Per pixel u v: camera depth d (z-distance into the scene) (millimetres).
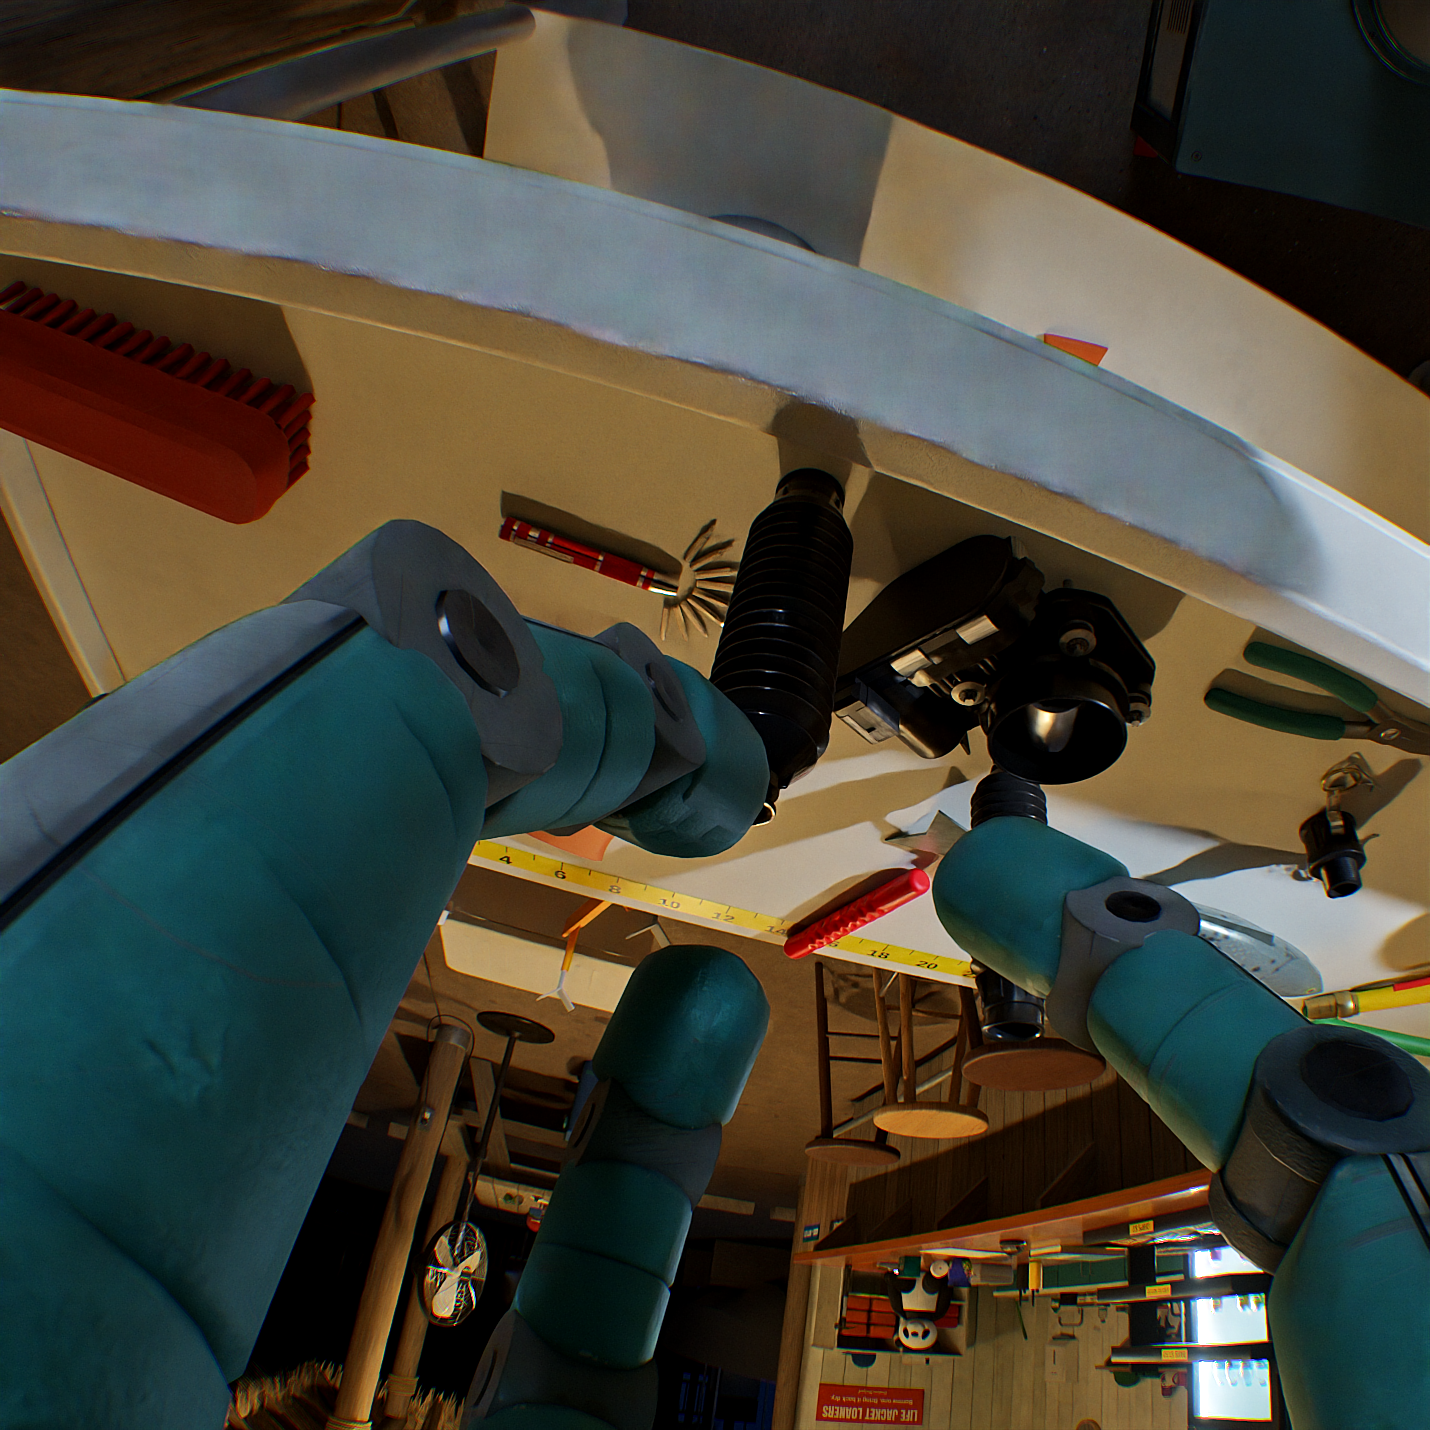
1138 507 265
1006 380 291
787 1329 5643
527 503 408
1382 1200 60
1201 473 305
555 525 419
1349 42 557
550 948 2084
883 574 427
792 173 785
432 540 57
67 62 361
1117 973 103
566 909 2158
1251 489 317
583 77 707
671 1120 120
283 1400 3964
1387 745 483
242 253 202
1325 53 571
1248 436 968
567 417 366
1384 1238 57
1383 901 635
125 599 487
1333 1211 63
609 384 239
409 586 51
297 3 550
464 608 56
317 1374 4746
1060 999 115
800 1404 5403
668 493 398
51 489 409
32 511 402
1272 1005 89
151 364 330
